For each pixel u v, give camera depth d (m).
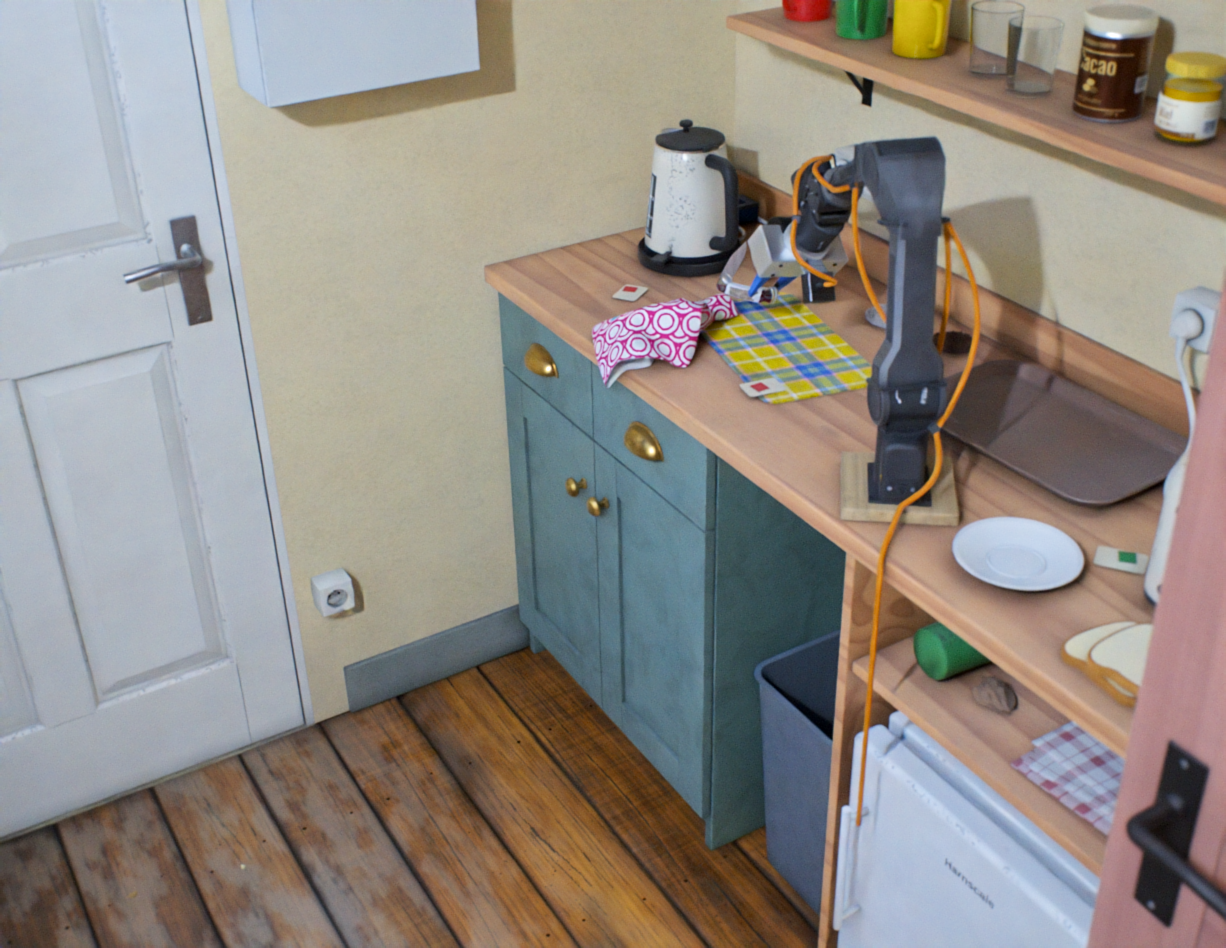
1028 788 1.739
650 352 2.162
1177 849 1.193
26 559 2.355
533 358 2.467
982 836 1.811
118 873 2.484
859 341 2.249
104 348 2.271
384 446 2.616
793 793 2.299
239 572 2.573
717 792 2.432
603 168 2.602
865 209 2.445
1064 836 1.671
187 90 2.165
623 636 2.531
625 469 2.326
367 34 2.124
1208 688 1.120
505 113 2.454
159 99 2.150
